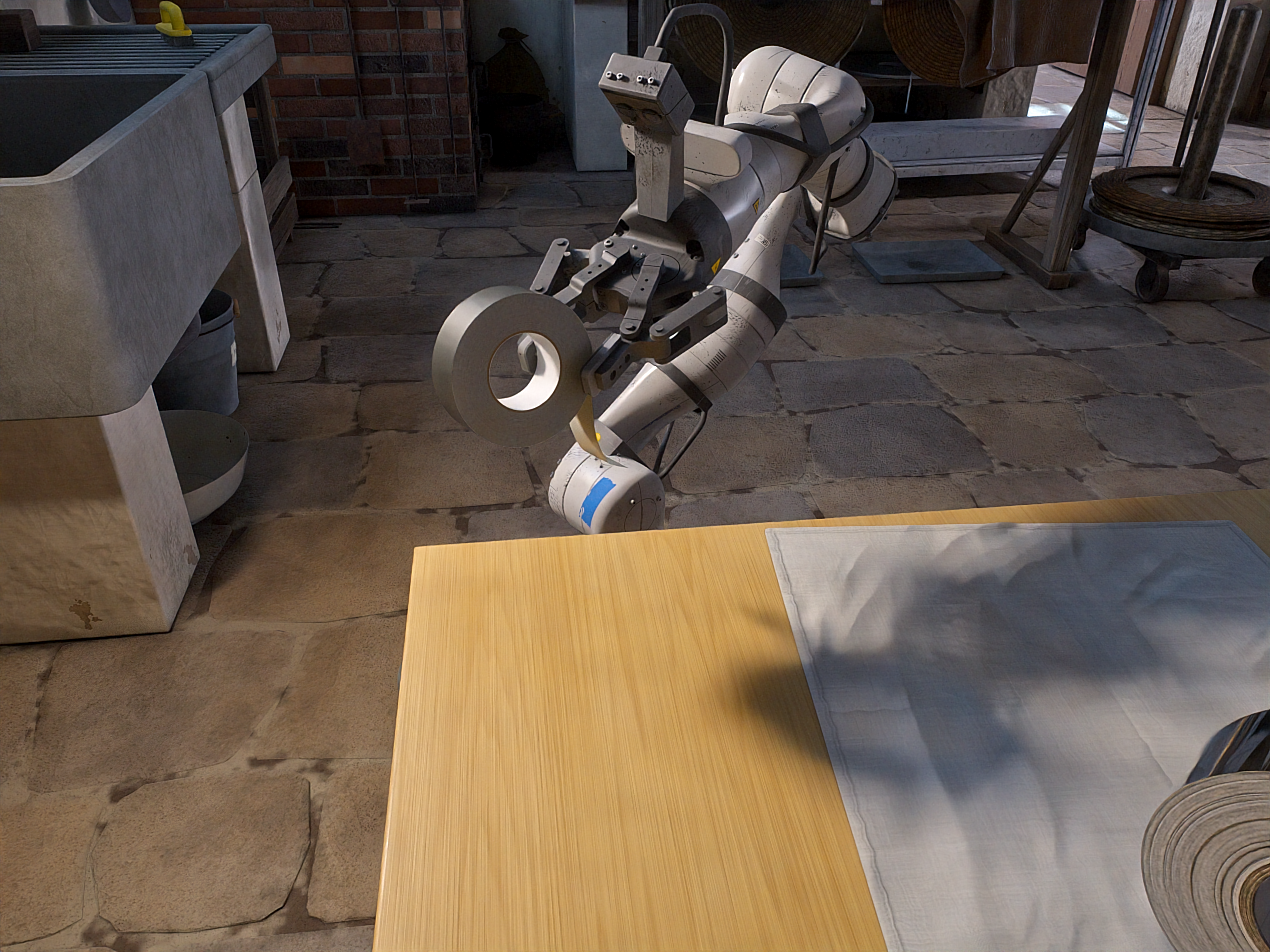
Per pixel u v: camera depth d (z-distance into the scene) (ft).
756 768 1.776
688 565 2.285
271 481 6.910
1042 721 1.876
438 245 11.174
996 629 2.100
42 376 4.373
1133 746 1.822
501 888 1.564
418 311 9.509
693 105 1.912
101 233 4.304
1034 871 1.597
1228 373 8.537
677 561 2.297
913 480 7.000
